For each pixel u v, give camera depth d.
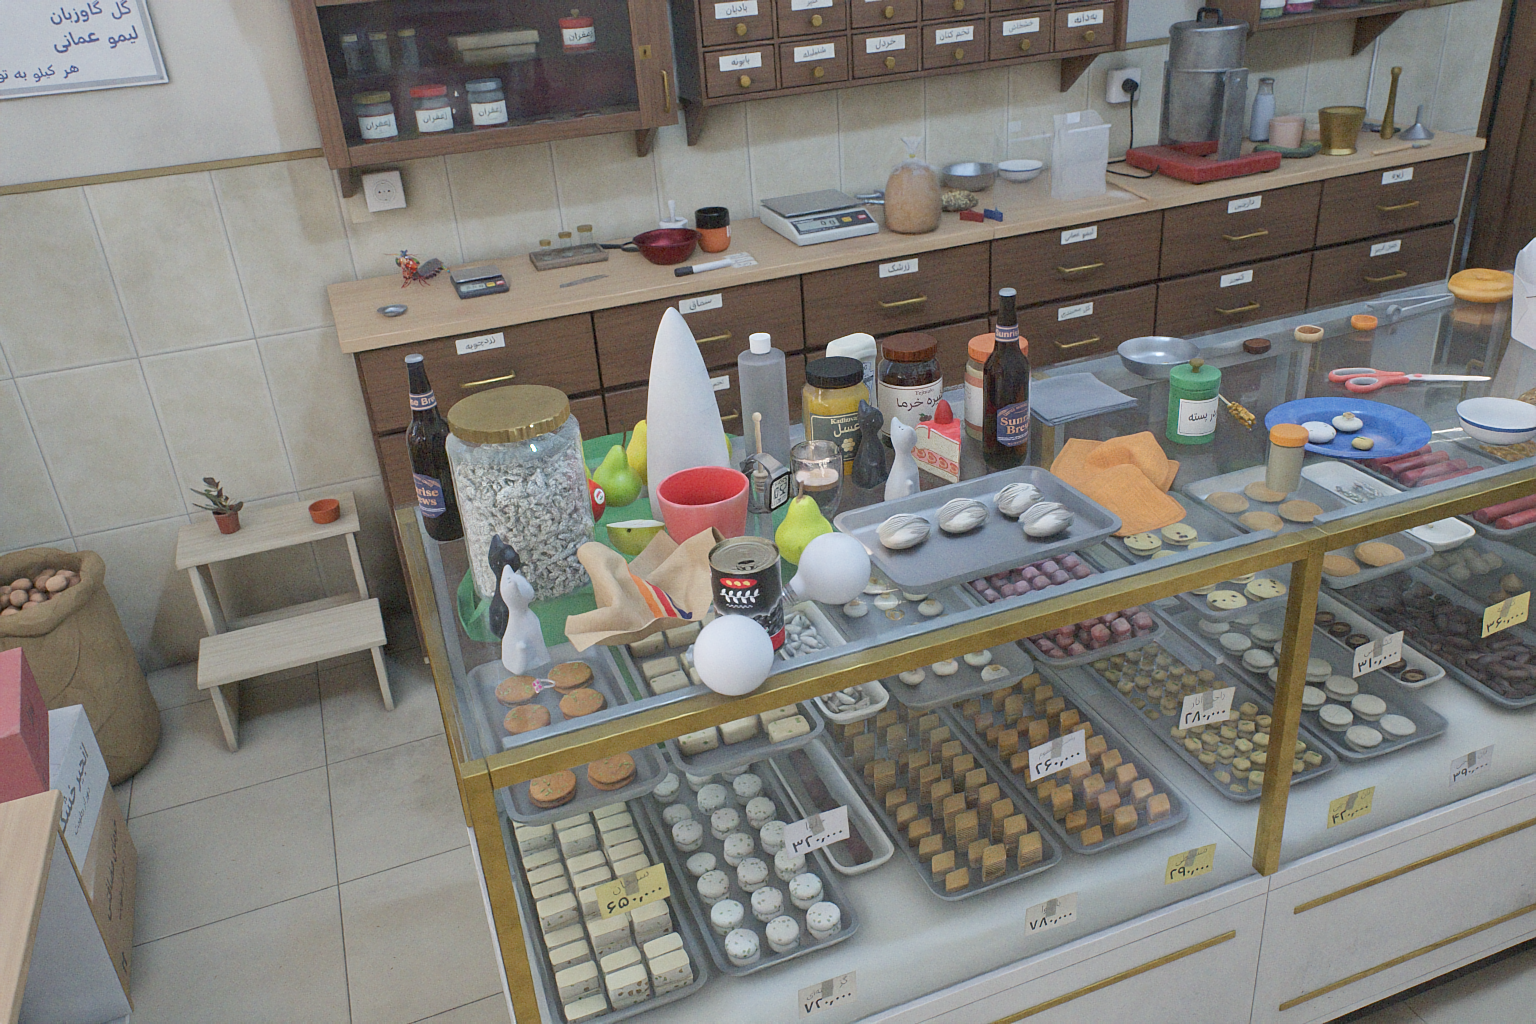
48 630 2.580
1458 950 1.960
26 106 2.594
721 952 1.642
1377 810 1.805
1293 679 1.557
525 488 1.374
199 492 2.909
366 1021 2.140
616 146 3.055
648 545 1.476
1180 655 1.745
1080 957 1.628
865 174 3.322
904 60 3.029
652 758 1.569
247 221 2.827
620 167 3.079
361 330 2.613
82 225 2.715
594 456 2.332
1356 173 3.358
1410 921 1.877
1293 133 3.491
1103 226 3.134
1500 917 1.963
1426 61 3.841
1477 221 4.152
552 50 2.795
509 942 1.275
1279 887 1.726
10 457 2.850
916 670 1.701
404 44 2.694
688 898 1.698
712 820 1.828
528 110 2.936
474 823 1.201
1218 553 1.452
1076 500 1.534
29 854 1.764
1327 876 1.754
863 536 1.524
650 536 1.488
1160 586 1.408
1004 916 1.564
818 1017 1.544
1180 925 1.678
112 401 2.878
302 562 3.193
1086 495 1.561
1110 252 3.173
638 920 1.635
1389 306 2.114
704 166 3.154
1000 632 1.348
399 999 2.176
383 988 2.201
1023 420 1.635
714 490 1.516
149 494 2.990
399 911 2.363
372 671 3.097
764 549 1.296
